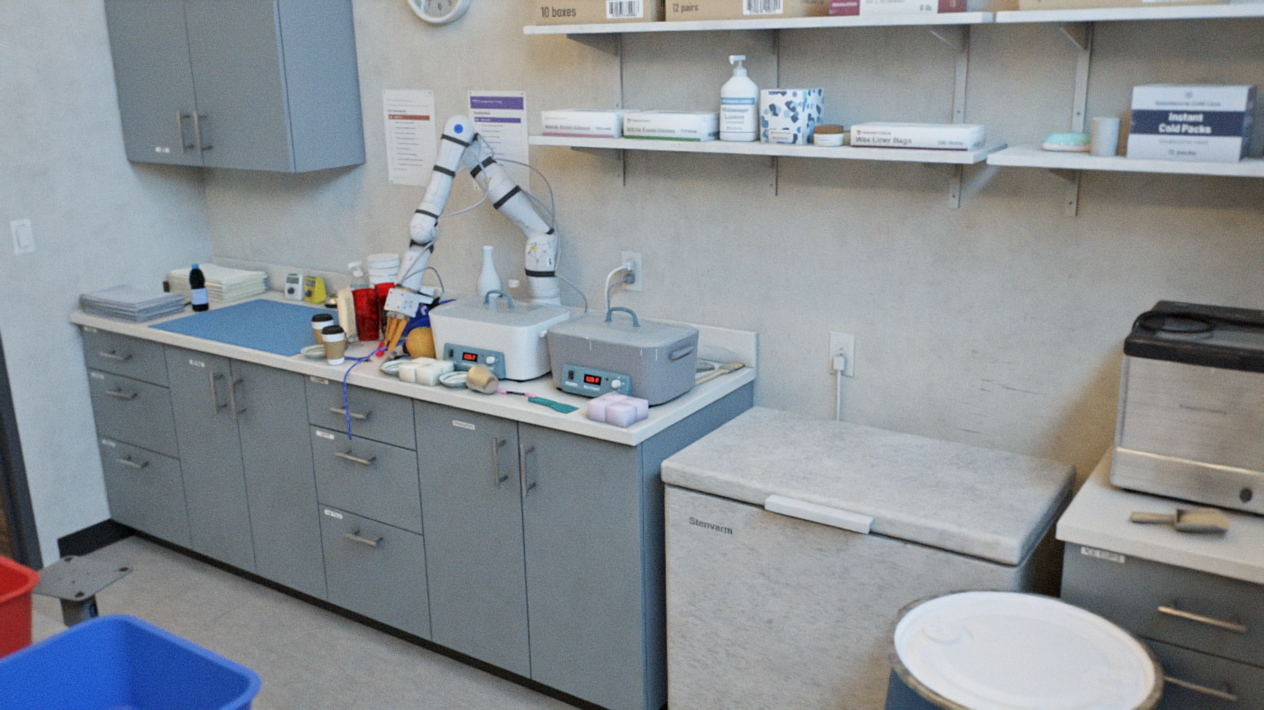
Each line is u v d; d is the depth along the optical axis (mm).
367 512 3286
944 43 2605
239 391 3502
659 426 2698
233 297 4054
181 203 4246
